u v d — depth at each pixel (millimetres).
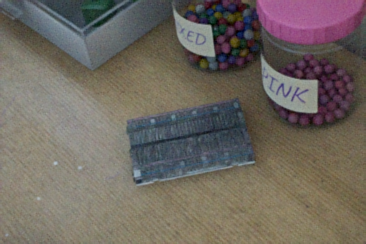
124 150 522
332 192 472
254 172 492
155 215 479
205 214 474
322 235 451
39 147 535
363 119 511
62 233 479
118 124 540
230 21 565
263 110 530
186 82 561
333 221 457
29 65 600
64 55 603
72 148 530
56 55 604
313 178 482
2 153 536
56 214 490
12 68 600
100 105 556
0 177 520
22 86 583
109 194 496
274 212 468
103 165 515
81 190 502
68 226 482
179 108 543
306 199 471
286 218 463
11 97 576
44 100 569
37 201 500
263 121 523
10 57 610
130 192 495
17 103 571
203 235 463
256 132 516
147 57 587
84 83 576
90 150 526
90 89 570
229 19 565
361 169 482
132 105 552
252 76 556
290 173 487
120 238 470
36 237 479
